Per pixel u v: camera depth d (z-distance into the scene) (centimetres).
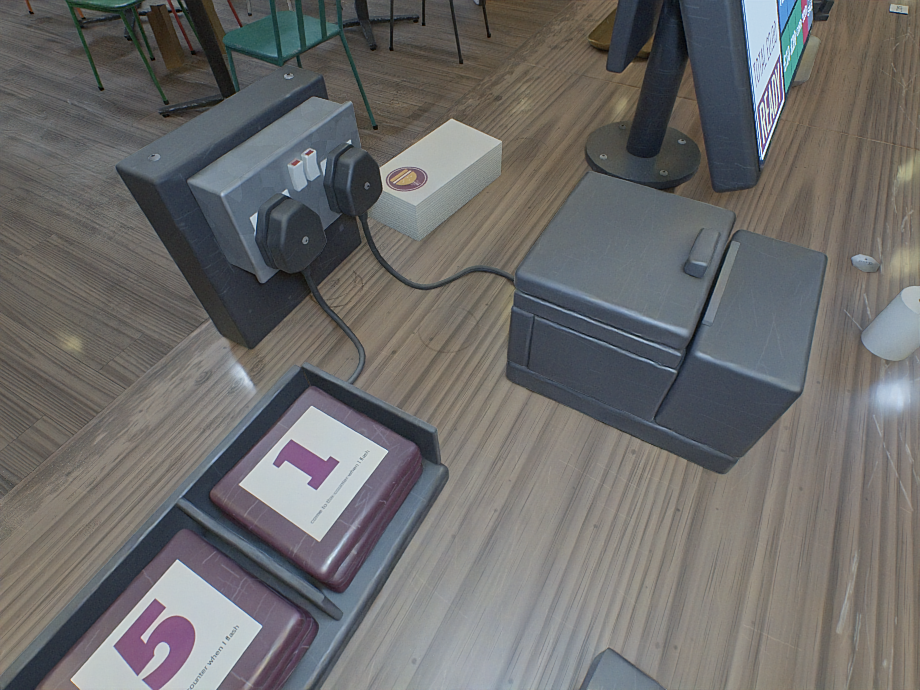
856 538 36.9
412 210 55.1
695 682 31.8
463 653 33.0
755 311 34.2
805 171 65.1
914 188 62.4
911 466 40.2
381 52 305.2
